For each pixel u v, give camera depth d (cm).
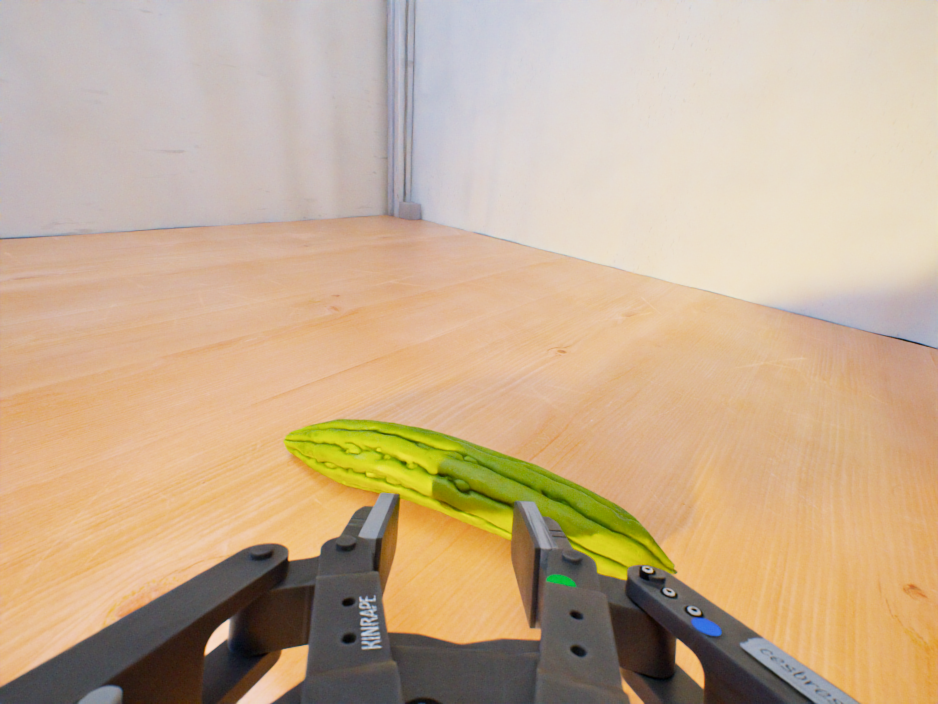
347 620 6.6
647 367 35.2
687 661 14.4
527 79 69.4
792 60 47.0
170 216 66.7
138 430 22.7
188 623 6.9
